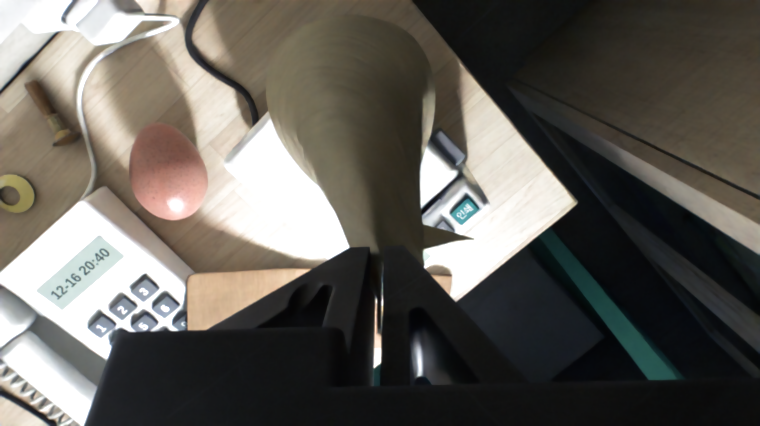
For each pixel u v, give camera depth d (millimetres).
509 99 1402
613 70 915
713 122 616
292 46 319
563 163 1454
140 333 87
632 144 705
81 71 517
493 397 78
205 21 509
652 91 768
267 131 434
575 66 1055
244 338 86
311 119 203
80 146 536
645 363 732
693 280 1022
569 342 1314
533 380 1339
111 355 85
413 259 128
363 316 114
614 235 1515
